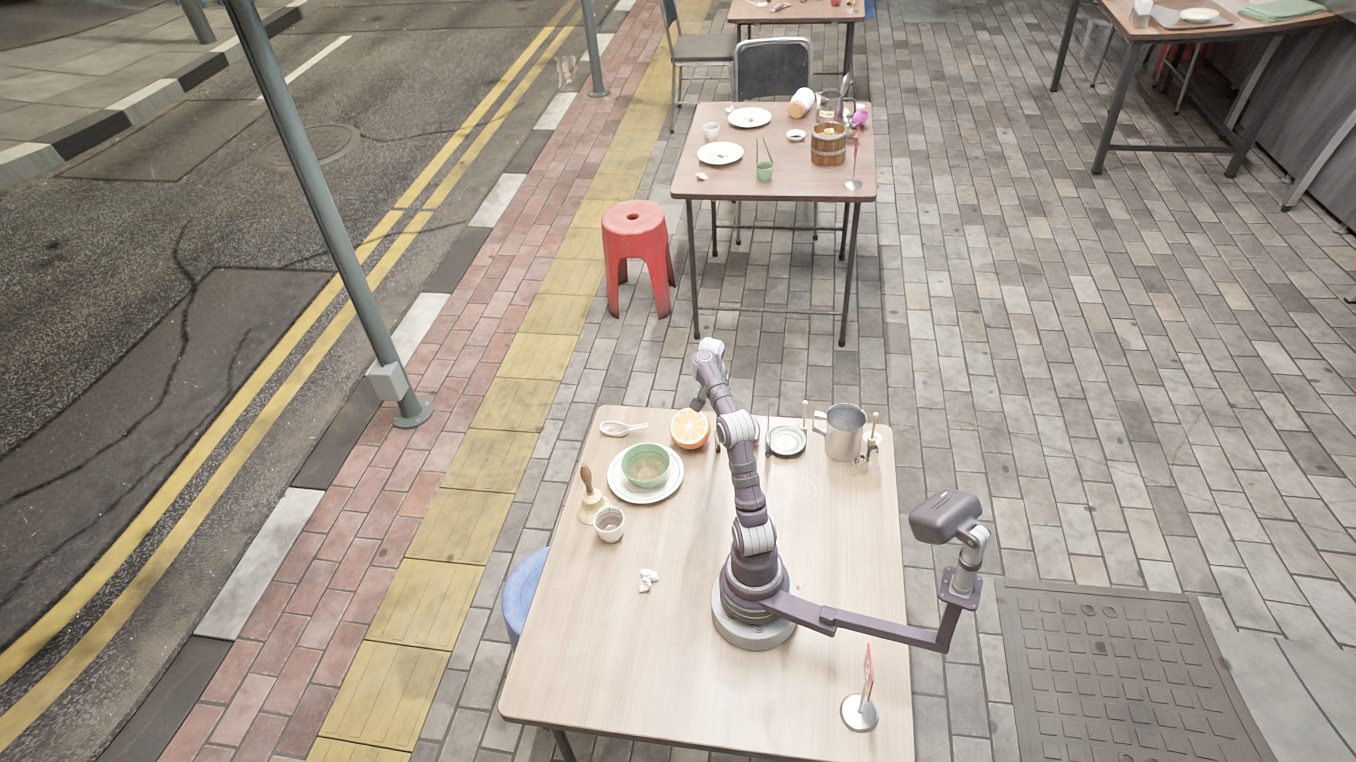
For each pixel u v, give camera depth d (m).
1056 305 3.285
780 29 6.119
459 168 4.641
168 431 3.049
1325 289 3.242
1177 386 2.871
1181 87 4.859
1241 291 3.273
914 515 1.096
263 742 2.084
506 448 2.861
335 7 7.523
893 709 1.315
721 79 5.428
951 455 2.698
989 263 3.546
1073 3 4.533
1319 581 2.247
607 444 1.826
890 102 4.943
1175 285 3.331
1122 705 2.009
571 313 3.478
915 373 3.022
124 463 2.928
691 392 3.027
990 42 5.628
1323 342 3.003
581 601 1.513
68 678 2.278
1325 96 3.631
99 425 3.103
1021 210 3.869
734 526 1.292
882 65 5.426
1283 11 3.502
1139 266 3.451
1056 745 1.943
